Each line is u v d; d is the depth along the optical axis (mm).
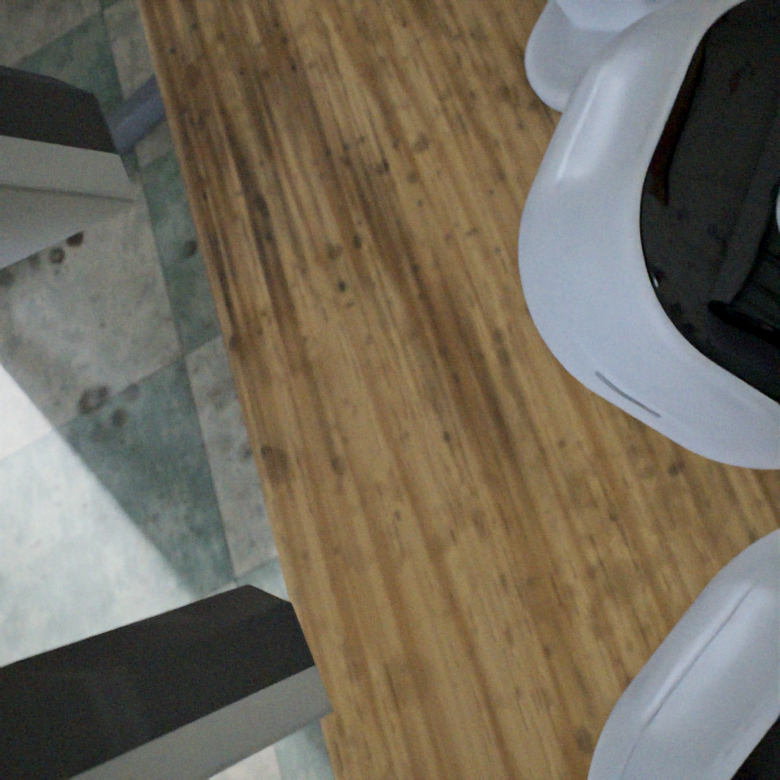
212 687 122
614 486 430
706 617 272
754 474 416
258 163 535
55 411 1787
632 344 316
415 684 427
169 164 1889
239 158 539
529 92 502
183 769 115
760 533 408
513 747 409
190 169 546
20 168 125
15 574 1706
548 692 411
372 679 433
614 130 319
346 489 463
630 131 316
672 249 311
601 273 314
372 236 502
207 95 559
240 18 570
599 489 431
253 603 133
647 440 432
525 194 485
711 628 270
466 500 446
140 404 1743
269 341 499
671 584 411
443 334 474
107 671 111
